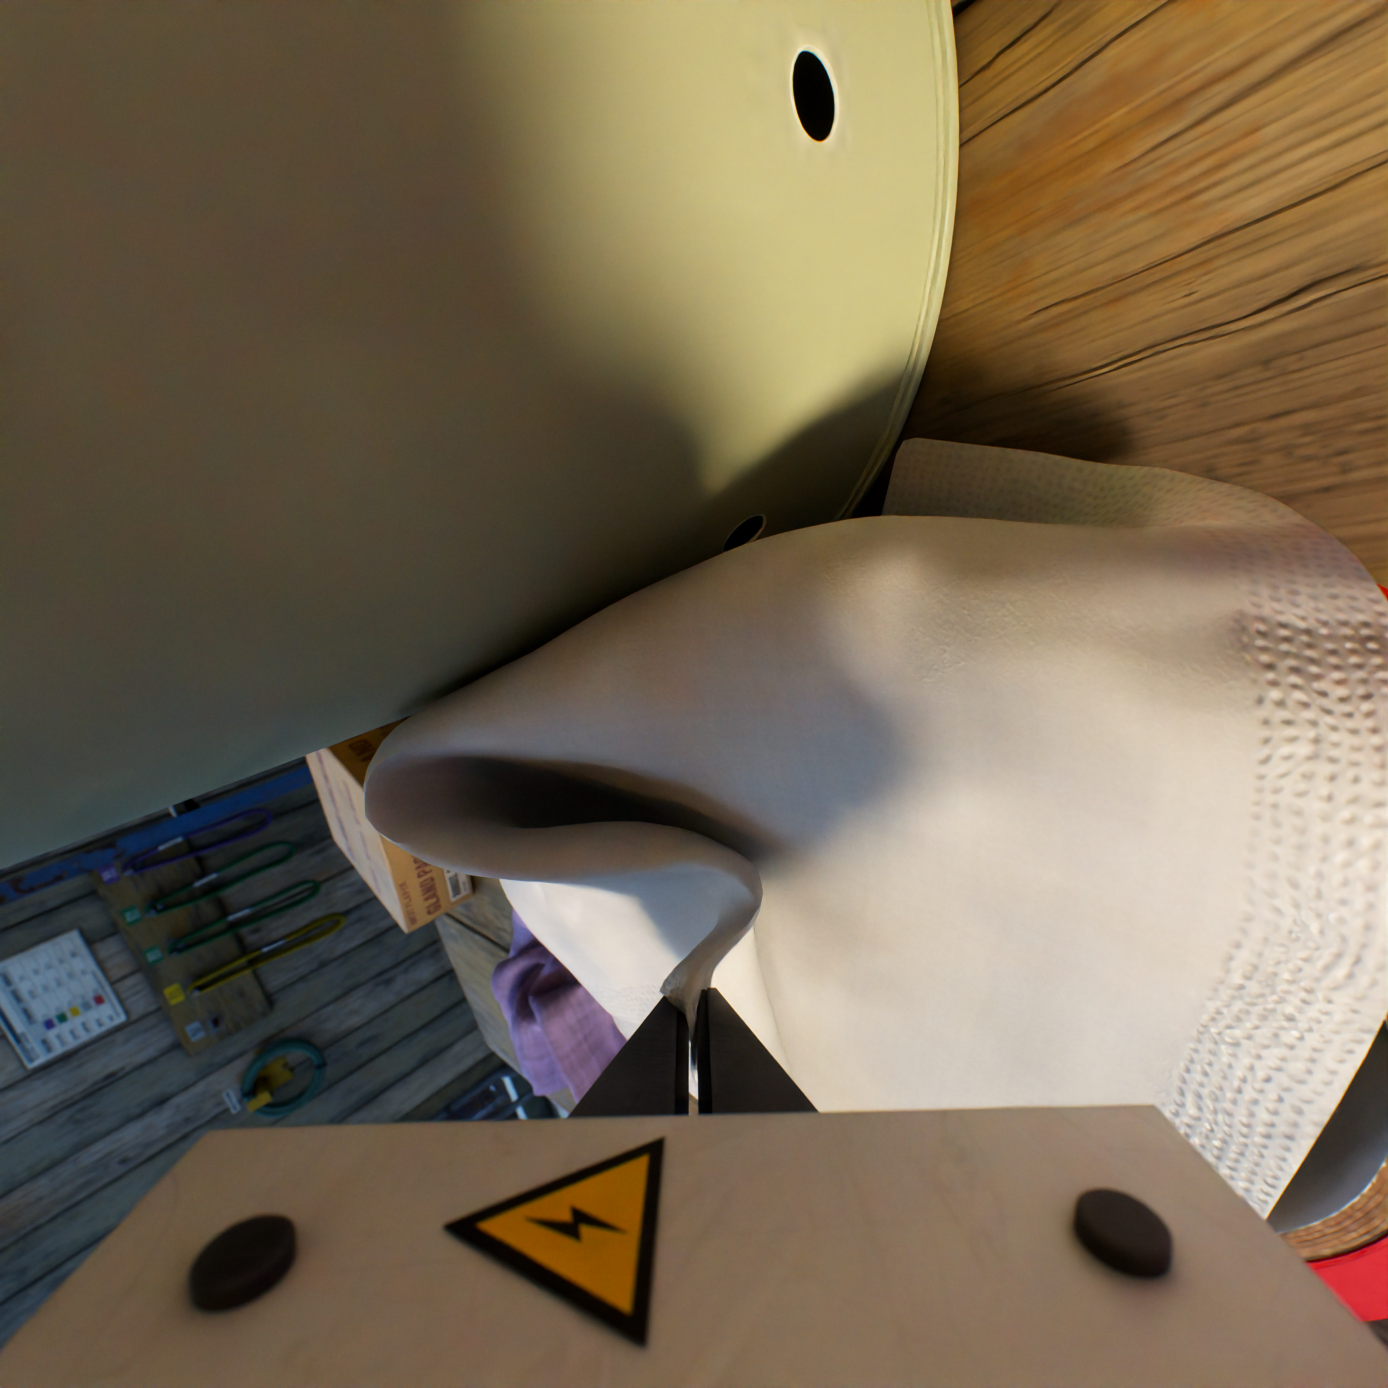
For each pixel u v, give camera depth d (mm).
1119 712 78
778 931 147
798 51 97
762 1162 59
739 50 91
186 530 69
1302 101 94
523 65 73
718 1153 60
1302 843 72
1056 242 118
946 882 110
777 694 103
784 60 96
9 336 55
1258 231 101
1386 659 71
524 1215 54
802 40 97
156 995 2993
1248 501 99
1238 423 110
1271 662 73
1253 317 104
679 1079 111
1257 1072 87
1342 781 69
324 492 76
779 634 101
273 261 64
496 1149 61
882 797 106
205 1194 56
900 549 96
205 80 57
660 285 92
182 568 71
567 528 104
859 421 138
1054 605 83
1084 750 82
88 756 81
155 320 60
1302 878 73
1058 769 85
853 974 135
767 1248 51
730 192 94
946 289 132
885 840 113
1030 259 121
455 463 85
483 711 115
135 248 58
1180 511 106
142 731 82
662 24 83
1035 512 134
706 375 104
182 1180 58
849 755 104
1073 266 117
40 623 66
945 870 109
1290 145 96
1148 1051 97
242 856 3115
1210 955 84
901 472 150
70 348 57
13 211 53
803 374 119
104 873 2878
